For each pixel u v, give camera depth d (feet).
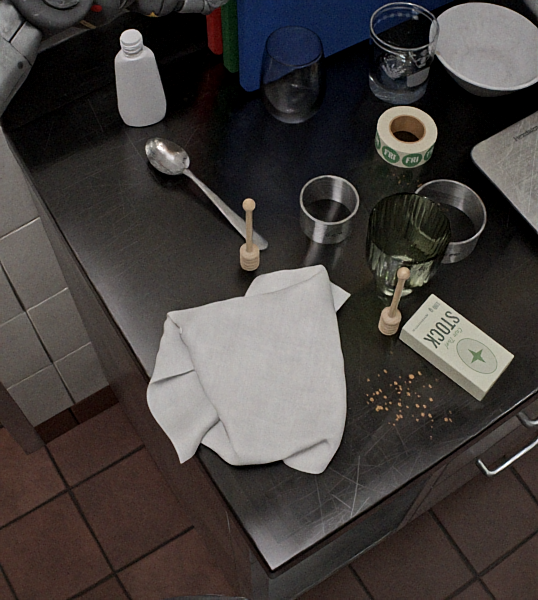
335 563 4.445
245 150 3.114
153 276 2.853
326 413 2.554
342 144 3.128
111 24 3.038
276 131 3.159
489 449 4.374
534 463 5.617
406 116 3.086
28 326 4.436
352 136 3.147
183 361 2.668
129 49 2.810
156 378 2.596
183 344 2.704
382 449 2.554
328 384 2.614
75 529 5.412
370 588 5.221
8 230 3.727
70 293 4.431
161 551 5.346
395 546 5.354
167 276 2.853
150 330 2.754
